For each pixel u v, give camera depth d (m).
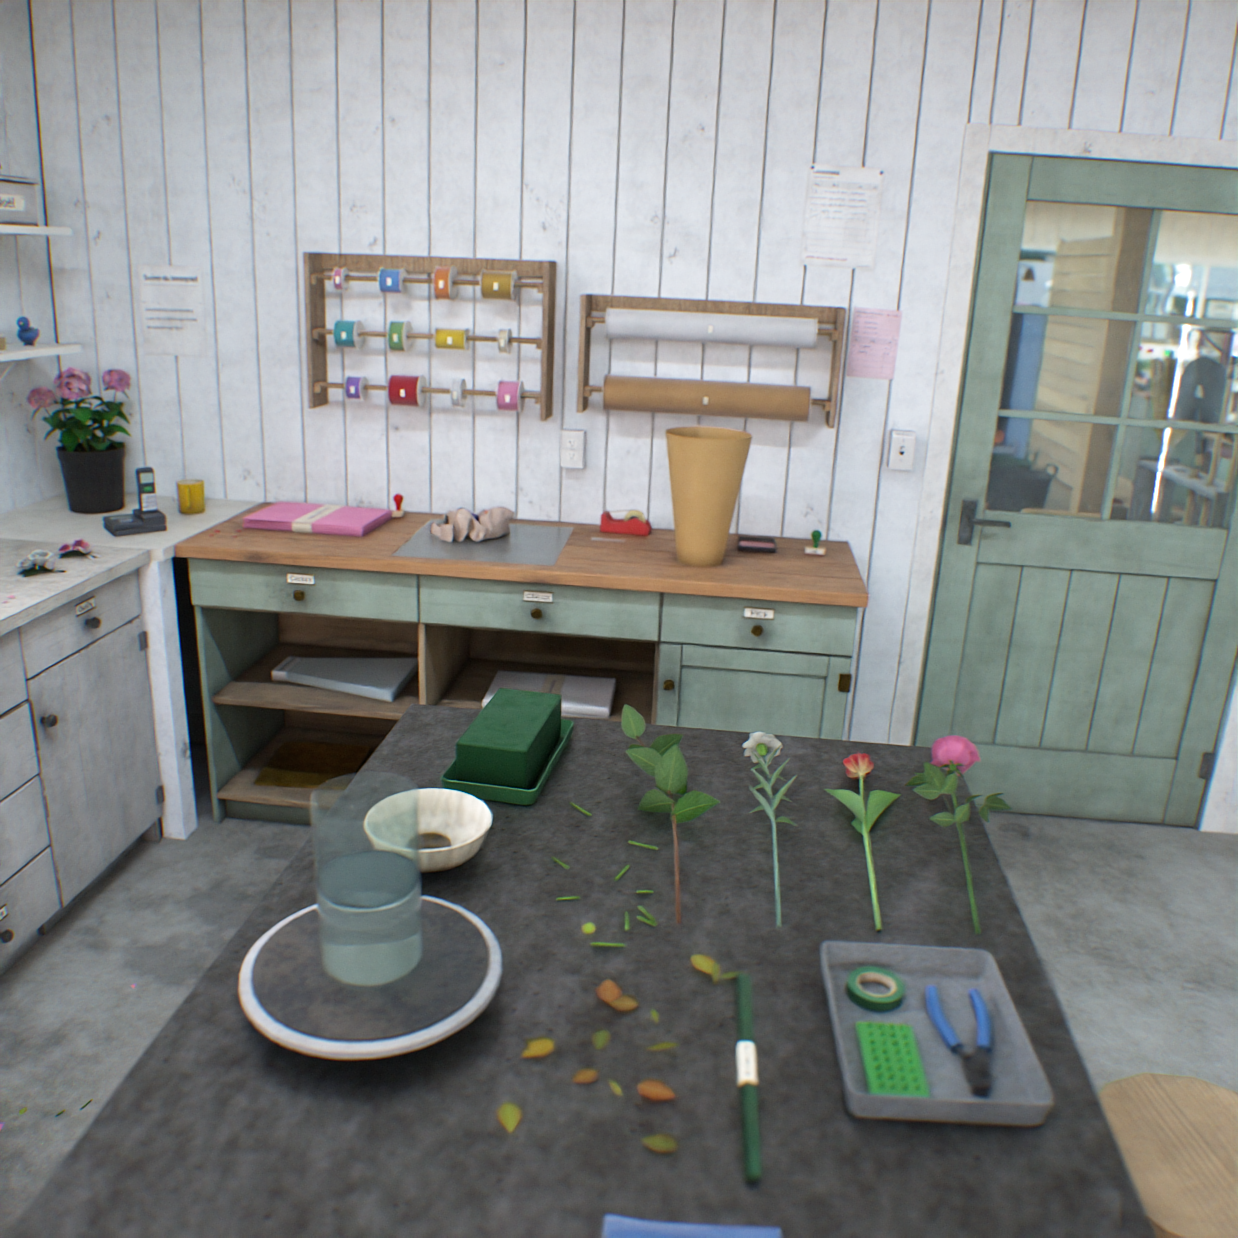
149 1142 0.935
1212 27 2.733
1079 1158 0.965
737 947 1.267
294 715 3.656
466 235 3.121
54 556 2.732
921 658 3.356
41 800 2.481
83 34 3.056
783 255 3.041
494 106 3.002
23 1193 1.886
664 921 1.313
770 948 1.268
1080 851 3.284
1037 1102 0.987
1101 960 2.741
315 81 3.031
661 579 2.773
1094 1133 0.995
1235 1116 1.386
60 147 3.166
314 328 3.159
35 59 3.092
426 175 3.080
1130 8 2.743
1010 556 3.235
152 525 2.998
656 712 2.921
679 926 1.304
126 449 3.444
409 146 3.060
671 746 1.648
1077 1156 0.967
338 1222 0.868
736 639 2.829
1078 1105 1.031
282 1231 0.855
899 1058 1.066
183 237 3.211
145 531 2.989
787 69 2.889
